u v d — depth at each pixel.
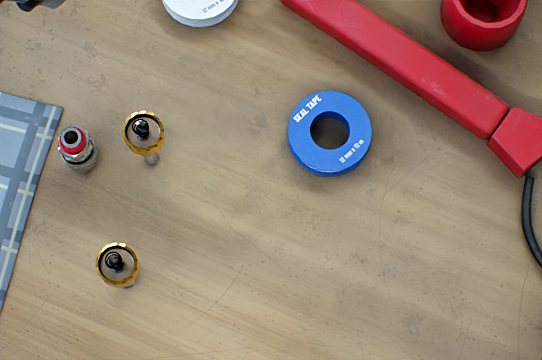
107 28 0.842
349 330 0.797
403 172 0.821
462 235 0.811
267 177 0.819
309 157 0.807
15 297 0.800
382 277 0.805
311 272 0.805
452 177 0.820
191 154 0.823
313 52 0.839
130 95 0.832
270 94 0.832
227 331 0.796
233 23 0.843
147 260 0.806
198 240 0.810
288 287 0.803
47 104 0.828
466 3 0.829
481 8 0.834
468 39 0.820
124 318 0.798
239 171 0.820
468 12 0.833
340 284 0.804
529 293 0.803
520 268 0.806
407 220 0.813
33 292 0.801
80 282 0.803
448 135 0.826
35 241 0.809
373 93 0.833
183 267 0.806
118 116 0.828
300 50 0.839
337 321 0.798
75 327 0.796
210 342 0.795
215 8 0.830
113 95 0.832
